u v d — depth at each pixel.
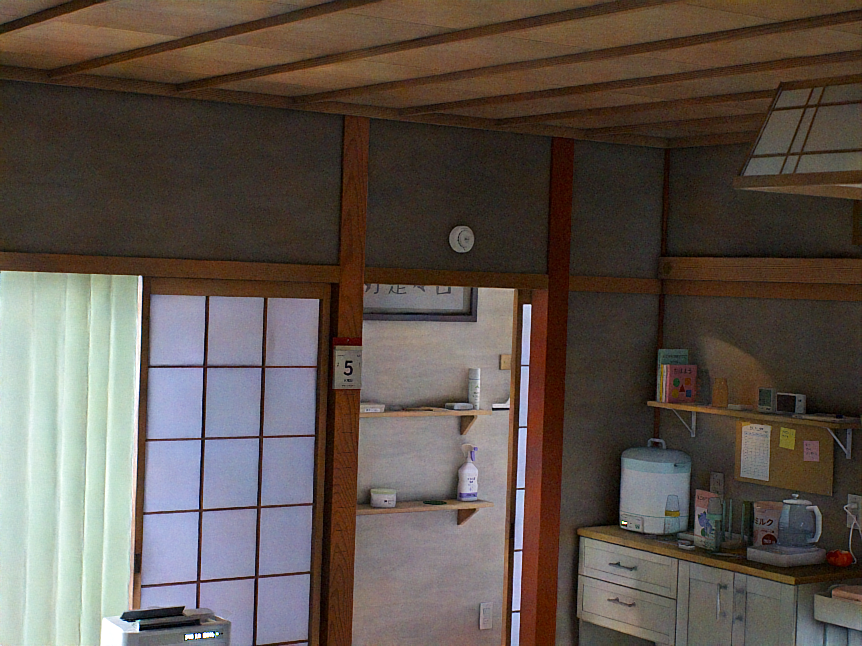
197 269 5.418
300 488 5.739
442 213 5.998
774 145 2.813
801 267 5.956
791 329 6.052
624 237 6.513
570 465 6.400
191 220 5.414
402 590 7.121
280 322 5.665
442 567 7.239
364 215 5.786
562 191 6.301
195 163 5.414
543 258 6.279
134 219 5.297
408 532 7.126
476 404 7.197
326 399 5.751
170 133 5.358
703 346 6.437
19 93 5.058
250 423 5.614
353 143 5.747
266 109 5.559
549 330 6.292
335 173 5.727
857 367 5.789
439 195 5.987
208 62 4.763
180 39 4.297
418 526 7.156
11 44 4.530
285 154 5.609
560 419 6.342
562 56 4.362
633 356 6.567
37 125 5.096
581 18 3.610
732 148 6.321
